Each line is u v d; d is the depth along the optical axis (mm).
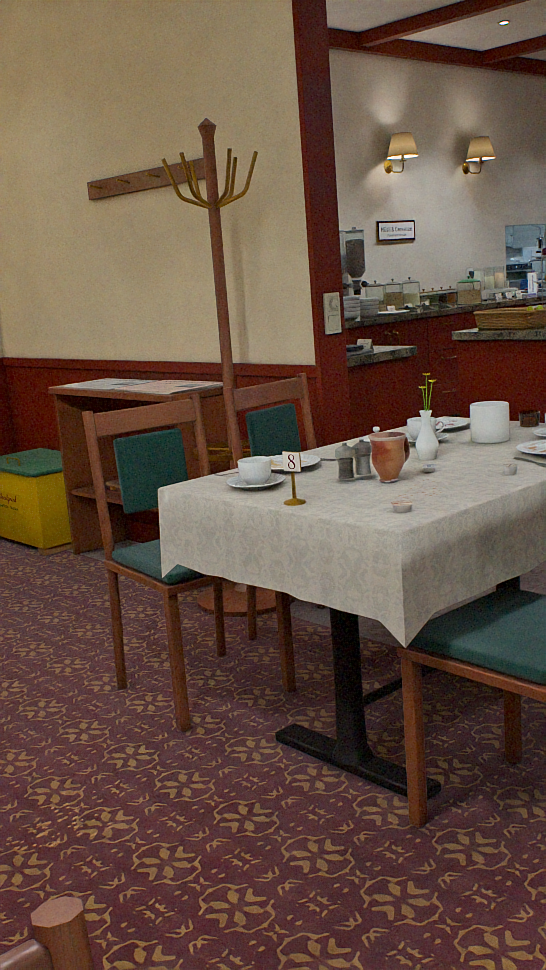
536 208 8990
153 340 4494
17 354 5440
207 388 4059
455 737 2677
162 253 4317
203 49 3868
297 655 3326
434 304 7470
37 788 2576
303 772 2554
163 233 4284
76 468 4718
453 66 7971
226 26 3750
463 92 8093
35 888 2149
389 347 4388
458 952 1851
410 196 7783
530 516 2273
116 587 3066
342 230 6883
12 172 5093
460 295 7606
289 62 3554
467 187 8265
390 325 6832
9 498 4920
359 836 2250
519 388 4802
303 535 2165
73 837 2335
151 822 2374
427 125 7830
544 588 3795
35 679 3294
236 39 3725
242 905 2037
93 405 4745
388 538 1982
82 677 3280
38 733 2893
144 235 4385
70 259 4860
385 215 7608
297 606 3806
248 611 3467
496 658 2007
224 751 2698
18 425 5596
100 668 3345
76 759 2717
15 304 5345
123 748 2760
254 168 3794
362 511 2139
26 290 5230
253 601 3456
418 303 7614
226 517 2353
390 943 1890
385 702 2921
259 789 2487
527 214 8903
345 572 2090
